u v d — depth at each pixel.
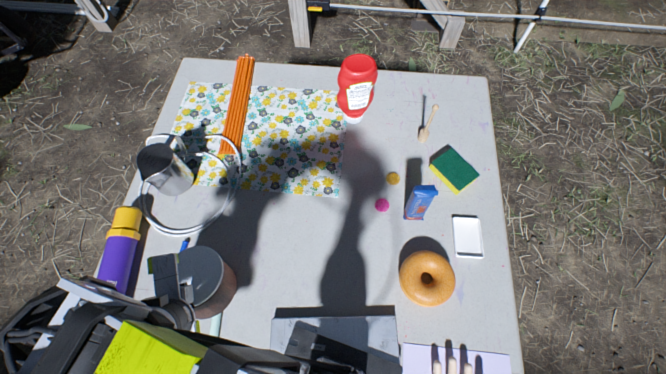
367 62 0.589
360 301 0.559
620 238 1.352
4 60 1.849
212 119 0.729
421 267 0.545
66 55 1.858
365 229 0.614
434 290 0.526
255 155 0.686
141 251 0.603
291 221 0.623
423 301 0.523
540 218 1.394
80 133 1.624
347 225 0.618
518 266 1.307
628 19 1.803
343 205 0.636
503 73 1.746
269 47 1.859
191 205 0.641
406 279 0.536
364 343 0.515
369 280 0.574
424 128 0.679
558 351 1.178
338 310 0.554
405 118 0.722
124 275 0.554
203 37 1.902
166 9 2.014
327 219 0.624
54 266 1.337
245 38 1.893
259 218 0.627
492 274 0.575
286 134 0.708
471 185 0.650
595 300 1.250
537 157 1.523
